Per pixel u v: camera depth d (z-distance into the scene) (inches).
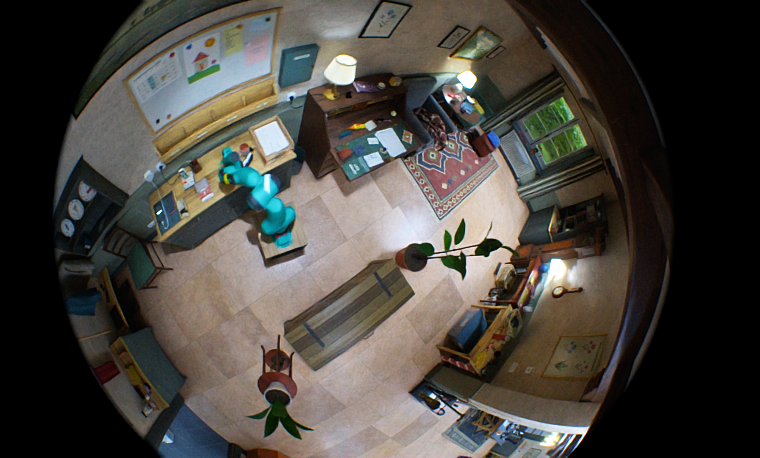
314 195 97.52
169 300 61.22
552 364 47.51
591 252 75.10
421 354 98.87
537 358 58.62
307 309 81.29
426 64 82.79
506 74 116.55
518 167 155.34
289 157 64.55
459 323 108.58
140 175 34.57
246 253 81.46
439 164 129.49
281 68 43.74
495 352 80.14
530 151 137.83
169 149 38.83
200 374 57.11
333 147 72.45
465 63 96.51
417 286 106.28
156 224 43.48
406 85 87.50
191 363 56.98
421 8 40.34
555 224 117.68
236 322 72.84
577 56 7.86
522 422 33.43
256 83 44.35
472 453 90.55
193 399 48.81
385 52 61.38
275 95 51.11
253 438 53.44
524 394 43.82
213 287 72.47
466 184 135.34
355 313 73.33
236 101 45.29
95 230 21.14
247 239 82.82
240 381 64.88
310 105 65.39
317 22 34.62
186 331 61.24
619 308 29.83
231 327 71.32
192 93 30.68
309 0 25.95
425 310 105.10
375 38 51.00
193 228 56.50
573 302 65.55
